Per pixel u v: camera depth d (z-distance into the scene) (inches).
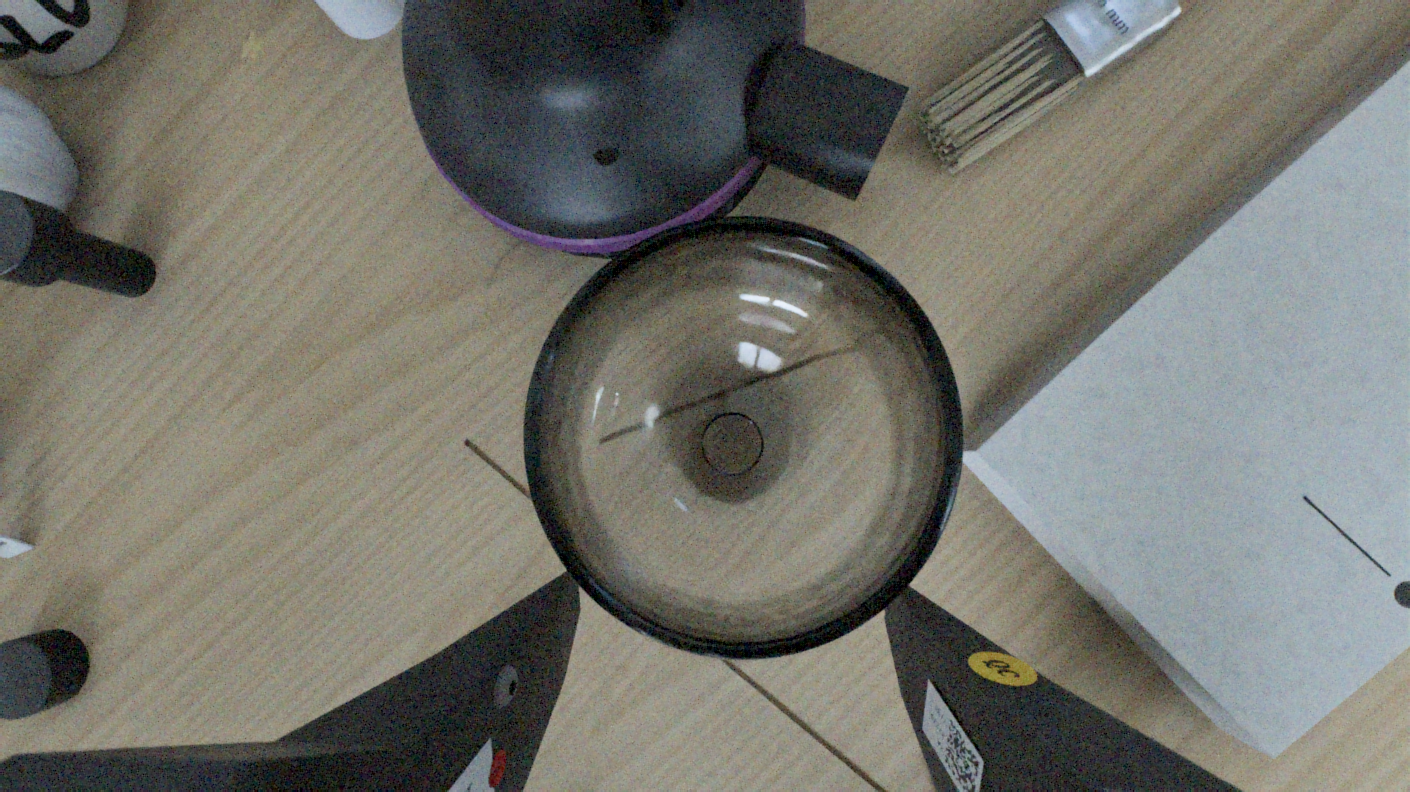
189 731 8.49
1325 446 6.85
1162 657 7.15
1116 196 7.86
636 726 8.00
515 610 4.08
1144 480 6.98
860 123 6.22
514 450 8.32
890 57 8.19
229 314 8.77
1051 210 7.91
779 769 7.83
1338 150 7.01
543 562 8.21
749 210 8.23
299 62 8.89
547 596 4.31
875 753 7.74
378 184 8.69
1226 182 7.76
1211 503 6.92
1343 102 7.55
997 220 7.96
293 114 8.85
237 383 8.71
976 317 7.92
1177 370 7.02
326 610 8.43
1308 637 6.77
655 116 6.21
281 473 8.58
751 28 6.32
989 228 7.97
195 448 8.71
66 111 9.14
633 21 5.48
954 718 3.48
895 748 7.73
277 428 8.62
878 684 7.78
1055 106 7.84
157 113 9.02
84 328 8.94
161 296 8.87
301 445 8.58
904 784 7.70
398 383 8.51
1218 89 7.83
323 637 8.41
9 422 8.95
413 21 6.74
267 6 8.97
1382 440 6.81
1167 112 7.86
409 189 8.65
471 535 8.31
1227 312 7.01
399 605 8.34
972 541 7.78
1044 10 8.05
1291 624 6.79
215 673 8.51
